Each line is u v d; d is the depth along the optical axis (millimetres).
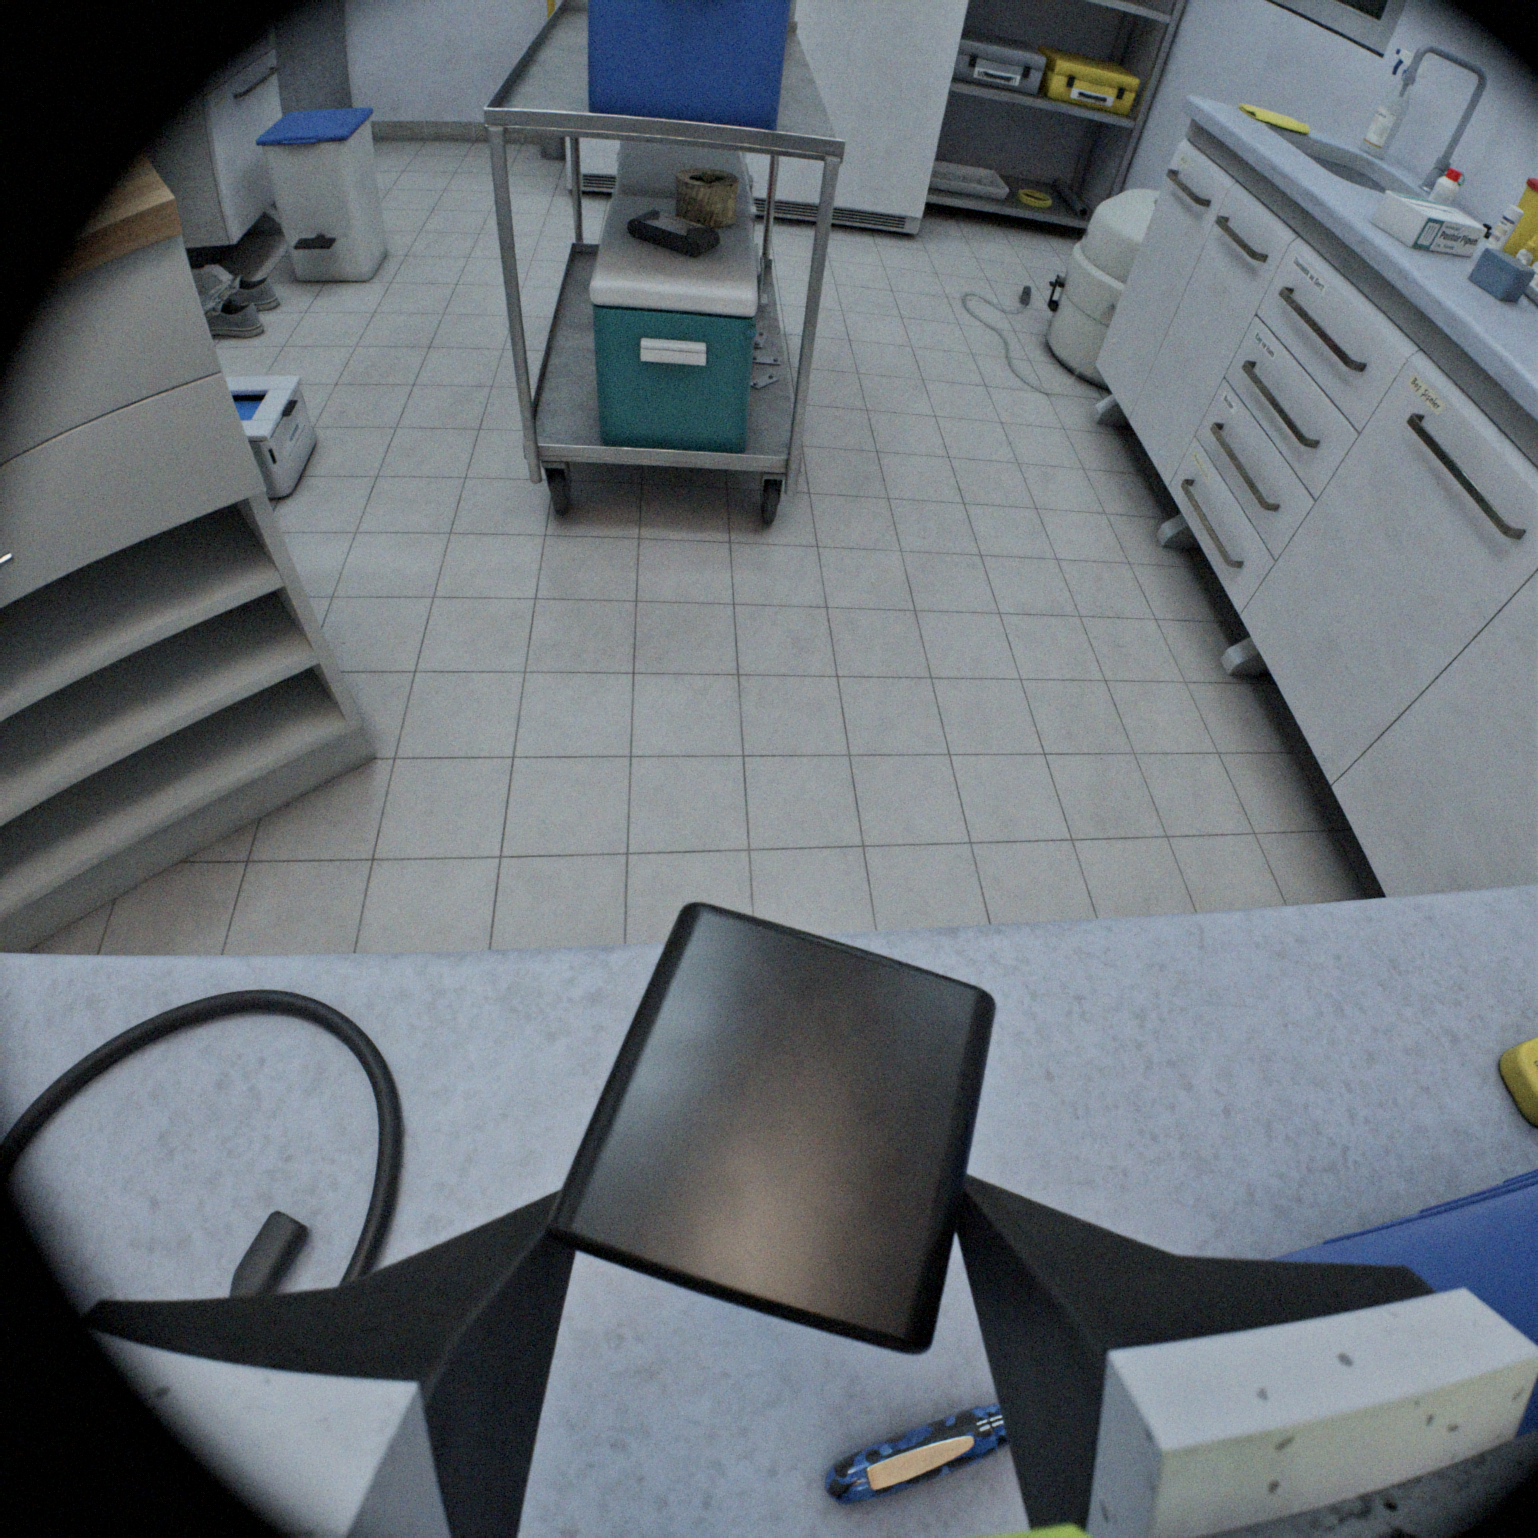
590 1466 243
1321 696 1541
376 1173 277
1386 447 1358
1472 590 1206
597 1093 315
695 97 1178
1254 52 2377
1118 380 2244
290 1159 278
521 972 337
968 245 3177
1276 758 1770
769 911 1350
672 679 1600
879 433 2234
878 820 1492
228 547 1025
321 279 2267
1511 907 455
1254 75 2396
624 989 341
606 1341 267
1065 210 3385
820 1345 278
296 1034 304
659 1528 236
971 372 2533
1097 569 2048
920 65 2573
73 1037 282
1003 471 2232
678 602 1724
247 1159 275
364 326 2157
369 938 1202
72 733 982
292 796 1299
